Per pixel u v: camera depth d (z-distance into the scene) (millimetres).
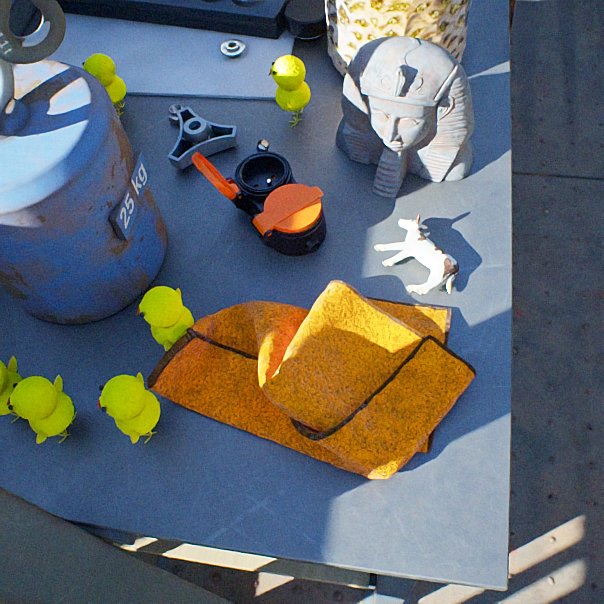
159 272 596
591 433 1300
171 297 499
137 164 519
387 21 601
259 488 489
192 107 700
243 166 602
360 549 461
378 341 518
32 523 388
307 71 712
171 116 683
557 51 1858
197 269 594
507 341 531
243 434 512
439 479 480
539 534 1214
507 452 485
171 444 513
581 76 1799
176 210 630
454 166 606
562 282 1479
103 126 462
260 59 723
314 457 494
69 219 464
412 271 572
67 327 576
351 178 630
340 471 490
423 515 469
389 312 543
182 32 760
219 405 517
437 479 481
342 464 485
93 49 760
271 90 696
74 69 484
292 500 483
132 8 759
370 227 600
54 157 439
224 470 499
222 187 546
